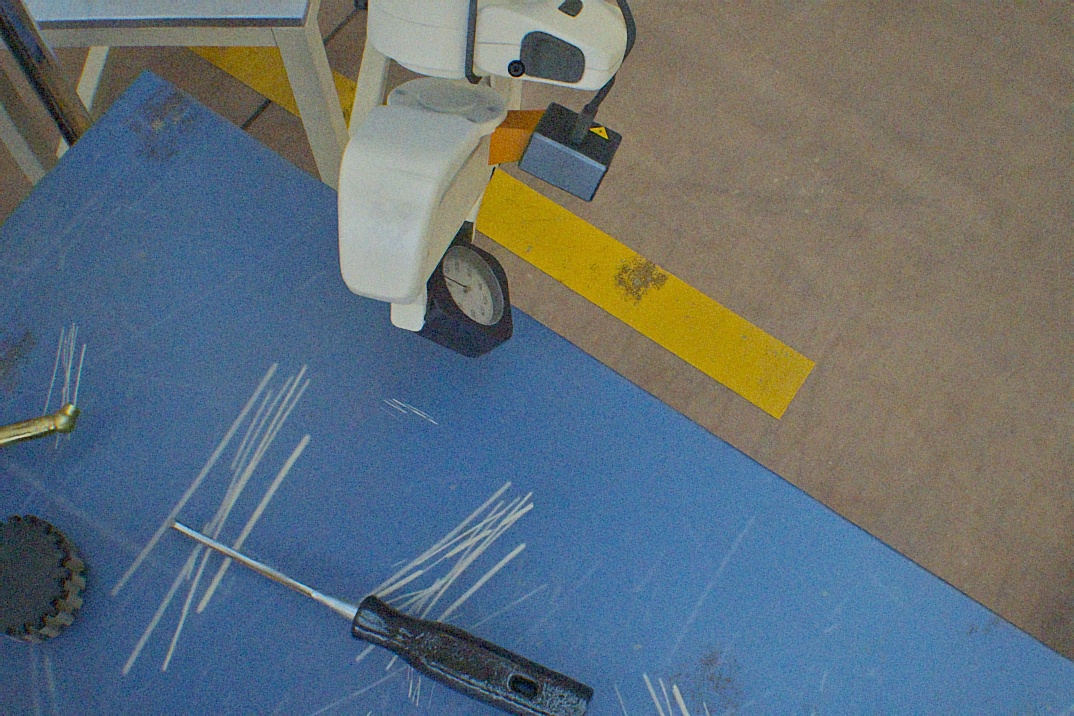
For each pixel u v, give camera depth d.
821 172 1.483
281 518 0.695
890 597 0.691
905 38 1.574
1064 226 1.470
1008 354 1.397
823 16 1.582
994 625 0.686
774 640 0.679
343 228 0.569
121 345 0.733
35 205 0.771
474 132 0.591
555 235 1.432
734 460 0.721
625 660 0.672
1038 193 1.487
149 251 0.760
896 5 1.596
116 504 0.692
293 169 0.788
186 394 0.722
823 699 0.666
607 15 0.604
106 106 1.487
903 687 0.670
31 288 0.746
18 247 0.758
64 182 0.779
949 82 1.549
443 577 0.686
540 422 0.726
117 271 0.754
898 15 1.589
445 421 0.723
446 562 0.689
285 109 1.491
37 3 0.990
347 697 0.655
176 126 0.799
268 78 1.509
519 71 0.577
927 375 1.382
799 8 1.585
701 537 0.702
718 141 1.494
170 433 0.712
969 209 1.472
